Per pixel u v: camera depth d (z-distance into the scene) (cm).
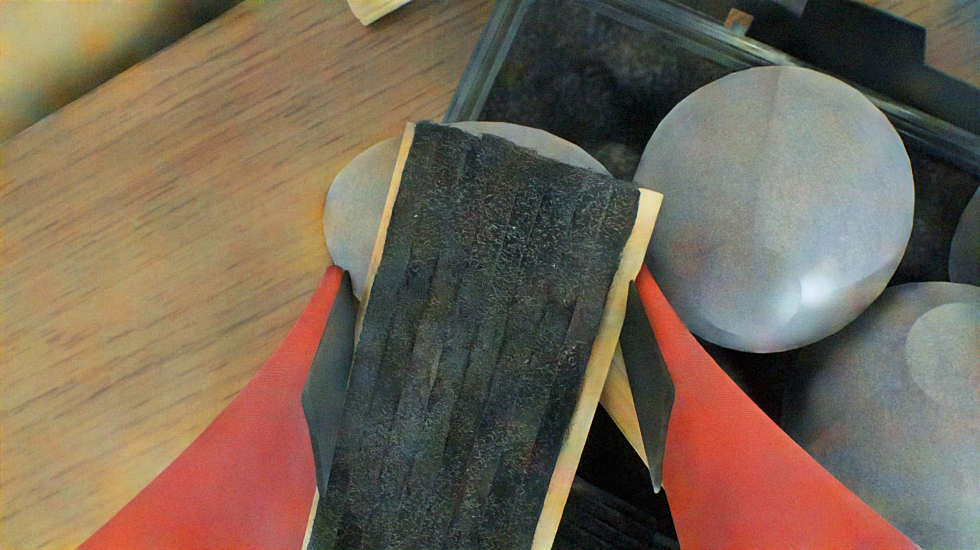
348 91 23.6
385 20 23.4
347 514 13.9
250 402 10.2
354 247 16.7
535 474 13.2
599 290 12.7
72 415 24.8
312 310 12.5
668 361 11.3
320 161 23.7
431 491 13.6
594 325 12.8
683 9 20.6
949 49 21.7
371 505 13.7
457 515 13.5
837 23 19.6
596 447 21.6
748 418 9.8
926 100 20.1
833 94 14.9
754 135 14.1
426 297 13.1
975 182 19.8
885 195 14.0
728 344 14.9
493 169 12.6
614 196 12.4
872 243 13.8
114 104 24.4
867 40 19.6
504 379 13.0
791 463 9.0
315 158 23.7
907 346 14.0
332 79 23.6
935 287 15.0
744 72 16.2
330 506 13.9
